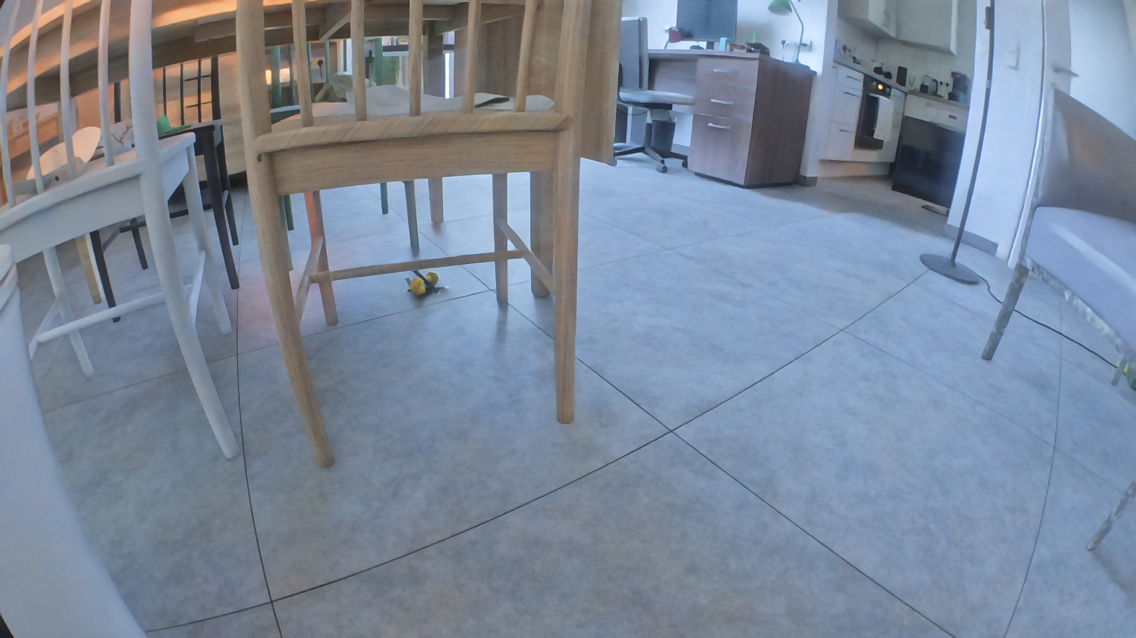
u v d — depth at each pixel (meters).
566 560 0.509
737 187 2.477
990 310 1.220
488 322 1.008
